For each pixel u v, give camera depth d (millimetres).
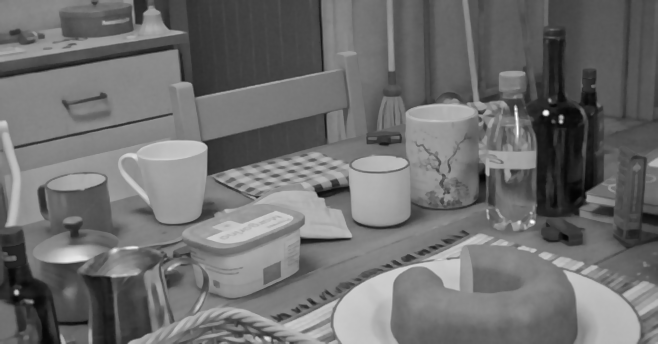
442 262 1060
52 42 2344
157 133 2429
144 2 4810
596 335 886
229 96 1616
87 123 2298
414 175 1296
